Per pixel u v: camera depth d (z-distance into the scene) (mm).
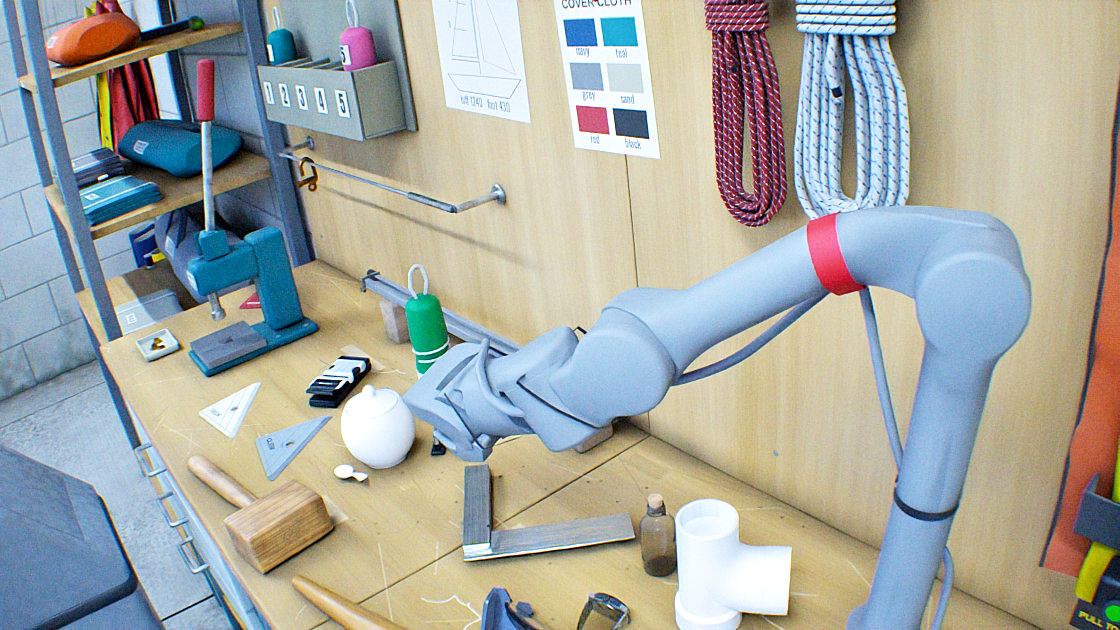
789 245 489
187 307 2180
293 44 1582
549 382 582
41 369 3493
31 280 3363
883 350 810
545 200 1166
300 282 1852
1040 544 726
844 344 848
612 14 928
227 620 2079
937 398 476
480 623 889
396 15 1281
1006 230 460
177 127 2089
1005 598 780
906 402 809
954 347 447
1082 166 579
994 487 753
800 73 766
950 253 432
